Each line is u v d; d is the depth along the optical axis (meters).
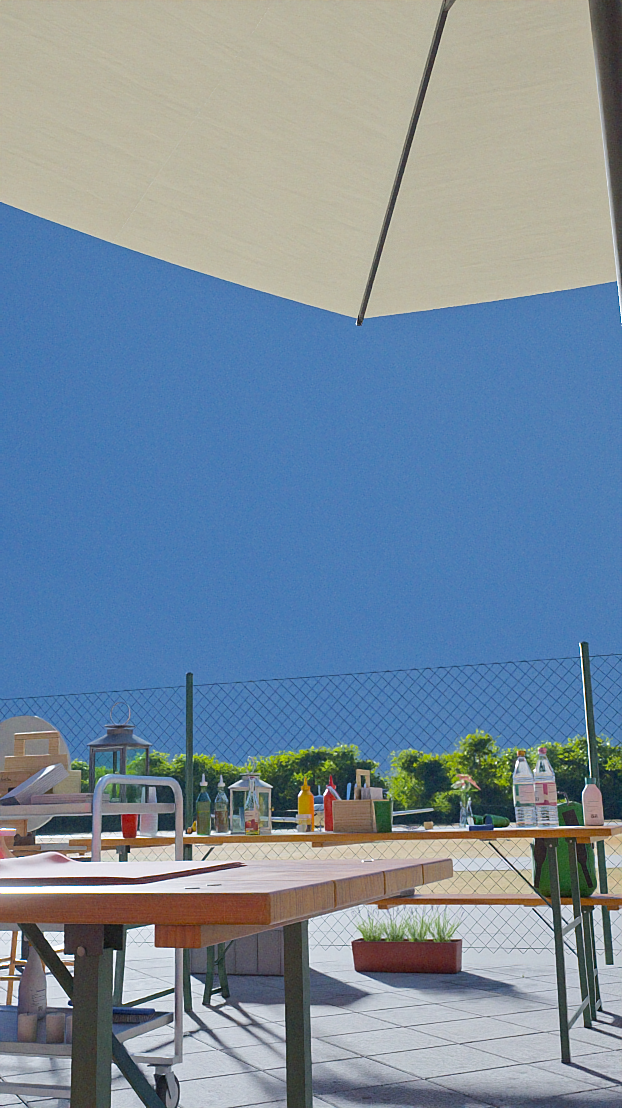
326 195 2.482
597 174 2.417
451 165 2.449
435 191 2.515
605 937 5.993
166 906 0.971
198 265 2.555
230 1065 3.765
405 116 2.353
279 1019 4.602
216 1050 4.016
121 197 2.328
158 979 5.861
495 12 2.138
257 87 2.182
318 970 6.047
